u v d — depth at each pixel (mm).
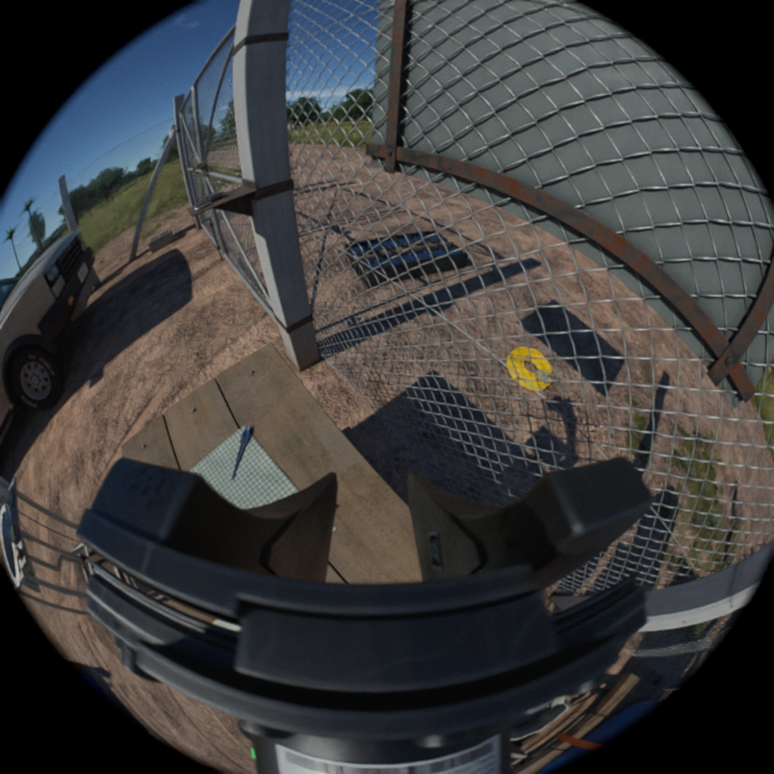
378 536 498
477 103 272
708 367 201
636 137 130
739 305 113
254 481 544
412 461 1312
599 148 192
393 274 2088
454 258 2227
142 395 1421
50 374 1095
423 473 1278
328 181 4173
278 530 55
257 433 615
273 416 644
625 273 279
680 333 234
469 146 347
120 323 1863
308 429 630
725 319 147
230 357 1641
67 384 1388
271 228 899
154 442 566
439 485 1244
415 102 341
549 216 327
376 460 1308
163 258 2593
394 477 1262
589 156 213
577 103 159
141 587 722
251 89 425
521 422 1455
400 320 1887
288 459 584
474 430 1421
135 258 2752
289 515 64
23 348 703
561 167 261
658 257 218
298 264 1106
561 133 220
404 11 134
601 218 264
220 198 701
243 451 583
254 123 542
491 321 1941
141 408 1363
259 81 413
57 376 1181
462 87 261
